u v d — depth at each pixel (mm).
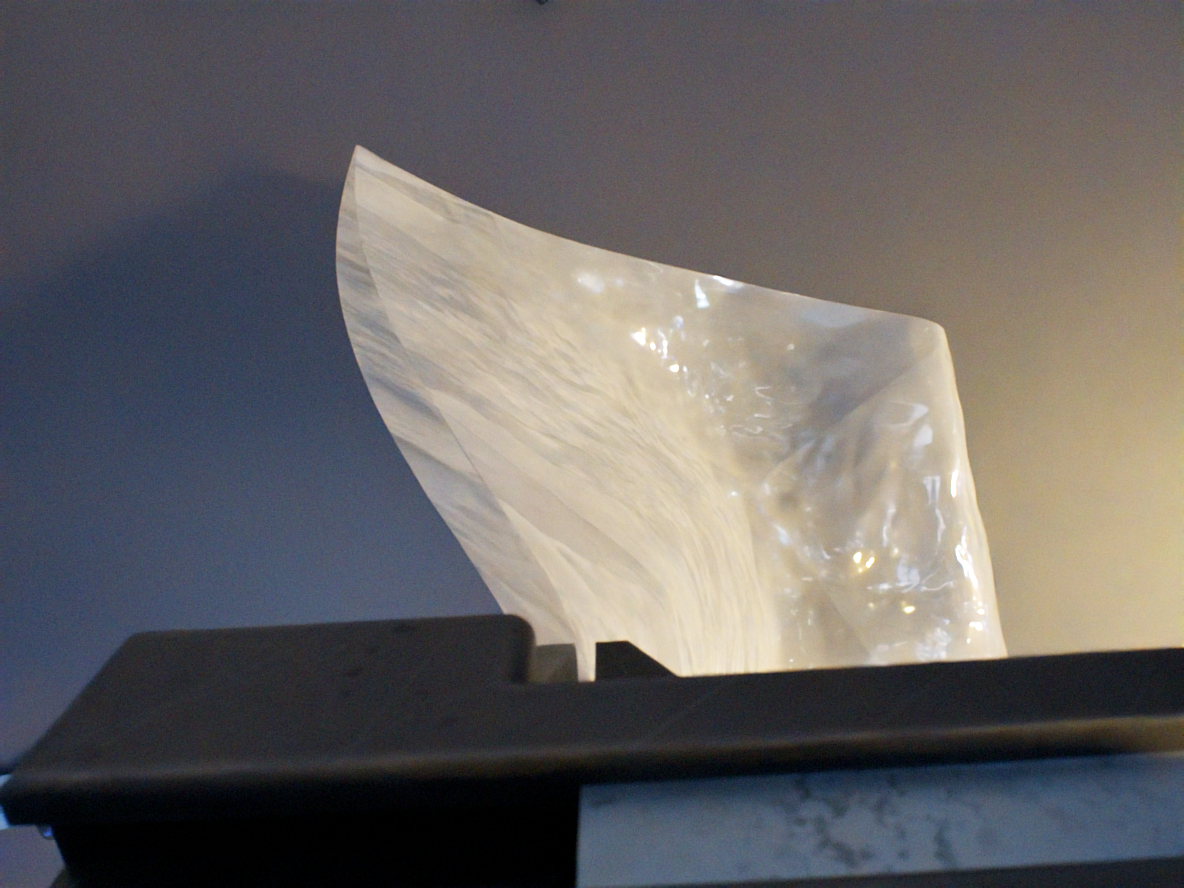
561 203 380
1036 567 369
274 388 382
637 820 52
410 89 384
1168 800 50
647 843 50
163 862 61
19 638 383
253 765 55
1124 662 58
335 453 381
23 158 389
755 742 54
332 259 383
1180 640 367
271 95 386
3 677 383
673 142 379
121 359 385
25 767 56
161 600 381
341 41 386
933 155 376
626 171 380
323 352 382
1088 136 374
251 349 383
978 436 372
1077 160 374
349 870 60
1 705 382
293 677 63
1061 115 374
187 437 383
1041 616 369
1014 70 376
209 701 61
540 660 94
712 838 50
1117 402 370
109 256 386
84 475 384
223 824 60
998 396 372
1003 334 373
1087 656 59
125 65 389
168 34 388
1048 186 374
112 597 382
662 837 51
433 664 63
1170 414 369
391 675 63
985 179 375
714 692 58
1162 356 370
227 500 382
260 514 381
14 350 387
